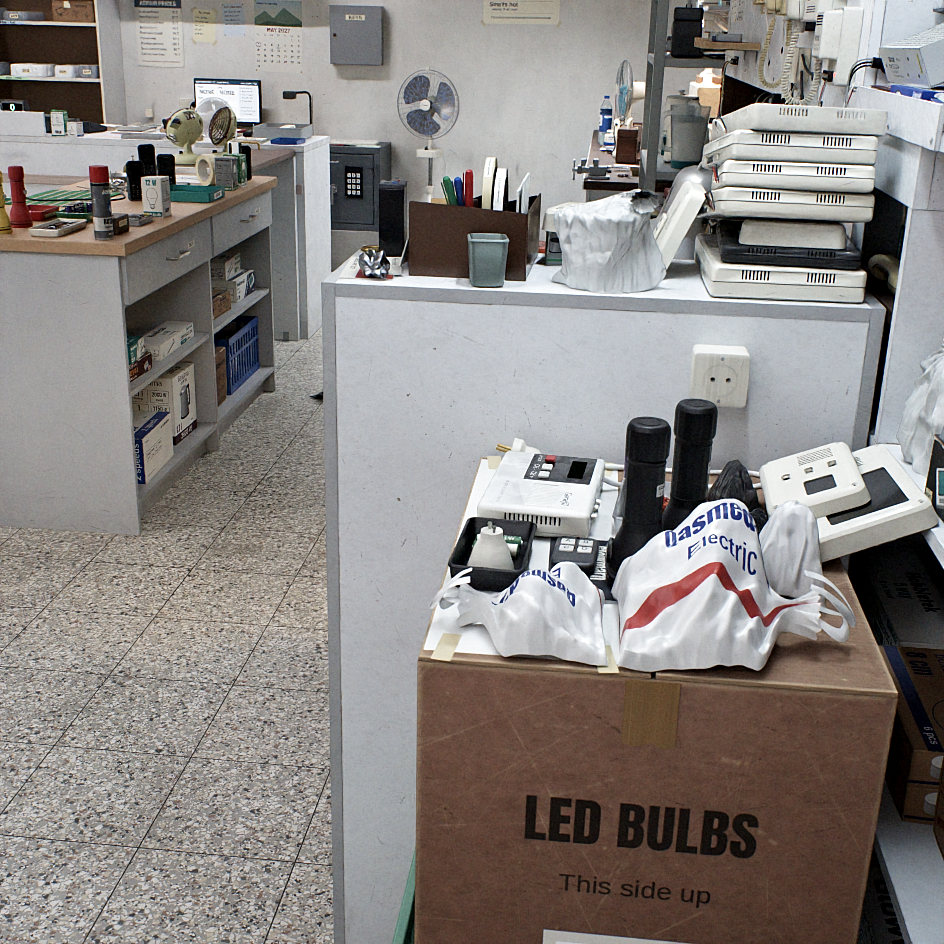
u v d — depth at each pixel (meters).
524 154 7.530
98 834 2.287
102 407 3.478
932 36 1.499
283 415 4.743
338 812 1.816
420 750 1.104
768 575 1.176
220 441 4.432
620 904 1.139
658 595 1.072
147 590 3.265
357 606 1.691
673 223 1.583
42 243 3.307
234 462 4.226
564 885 1.138
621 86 6.657
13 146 5.713
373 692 1.737
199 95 7.488
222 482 4.040
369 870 1.847
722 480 1.398
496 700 1.077
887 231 1.773
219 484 4.022
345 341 1.559
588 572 1.226
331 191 7.285
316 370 5.367
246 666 2.895
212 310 4.163
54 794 2.400
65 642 2.983
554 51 7.302
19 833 2.284
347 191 7.309
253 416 4.721
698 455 1.218
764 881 1.113
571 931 1.156
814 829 1.088
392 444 1.601
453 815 1.125
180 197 4.043
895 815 1.419
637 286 1.526
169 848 2.253
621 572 1.157
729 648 1.042
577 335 1.523
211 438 4.314
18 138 5.696
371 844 1.829
